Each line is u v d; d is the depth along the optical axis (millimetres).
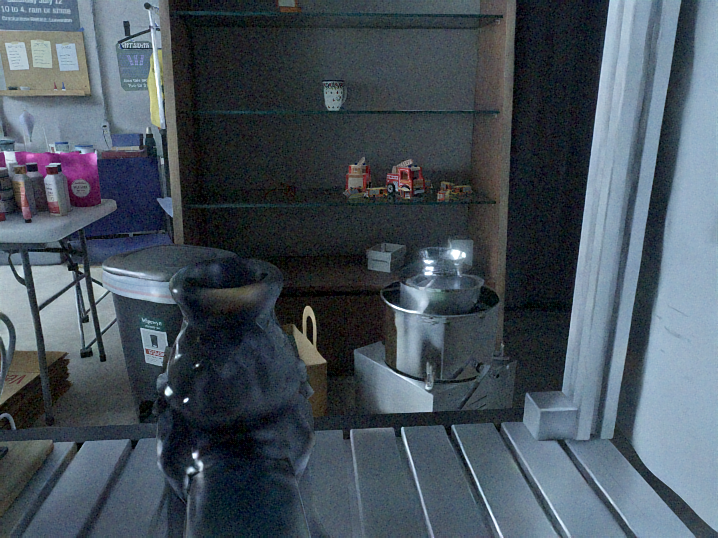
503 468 503
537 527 432
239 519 141
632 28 434
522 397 2177
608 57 467
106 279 1779
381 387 1483
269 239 2580
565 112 2765
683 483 462
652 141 462
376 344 1594
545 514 463
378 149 2496
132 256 1821
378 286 2192
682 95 452
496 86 2162
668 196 473
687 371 452
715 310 422
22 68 4112
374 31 2350
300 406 192
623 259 495
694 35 436
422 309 1330
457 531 428
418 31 2363
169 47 1971
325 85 2254
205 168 2465
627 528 438
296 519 144
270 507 145
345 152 2489
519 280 3032
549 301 3056
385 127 2470
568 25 2680
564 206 2993
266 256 2603
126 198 2976
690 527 1505
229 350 179
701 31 428
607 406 535
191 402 175
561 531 437
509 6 2030
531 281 3092
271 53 2346
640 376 521
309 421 193
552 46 2734
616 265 502
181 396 178
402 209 2584
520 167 2854
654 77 447
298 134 2451
